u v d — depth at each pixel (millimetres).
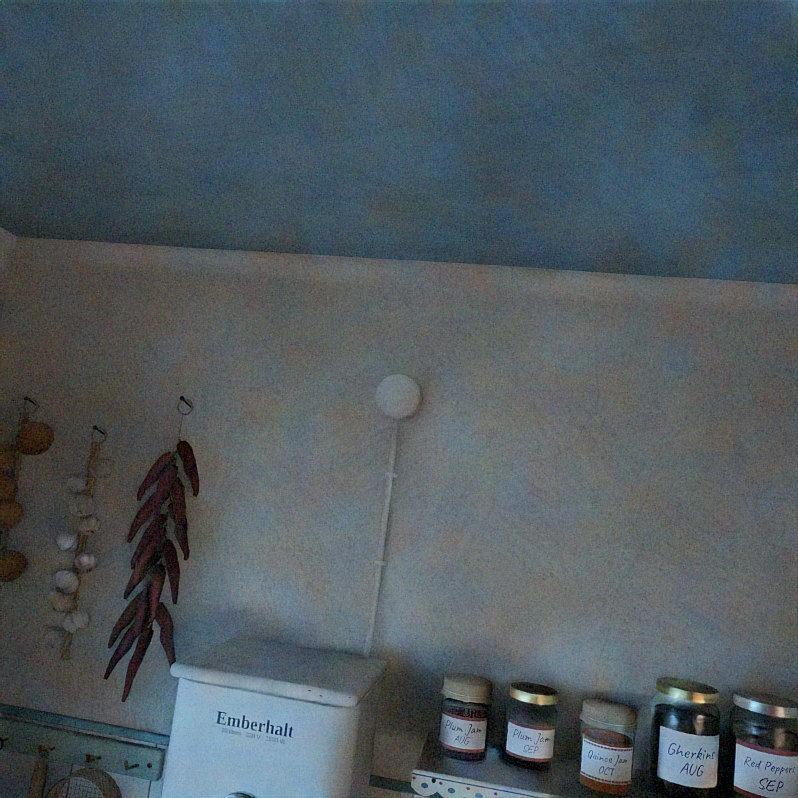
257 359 1347
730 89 682
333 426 1303
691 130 760
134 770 1240
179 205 1154
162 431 1356
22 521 1375
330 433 1302
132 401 1376
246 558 1292
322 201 1068
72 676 1311
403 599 1235
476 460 1251
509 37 646
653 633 1162
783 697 1117
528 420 1247
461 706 1081
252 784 983
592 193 934
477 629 1208
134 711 1282
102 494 1356
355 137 863
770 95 684
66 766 1279
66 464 1378
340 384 1313
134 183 1087
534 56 669
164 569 1282
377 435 1287
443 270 1295
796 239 999
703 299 1227
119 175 1063
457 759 1050
